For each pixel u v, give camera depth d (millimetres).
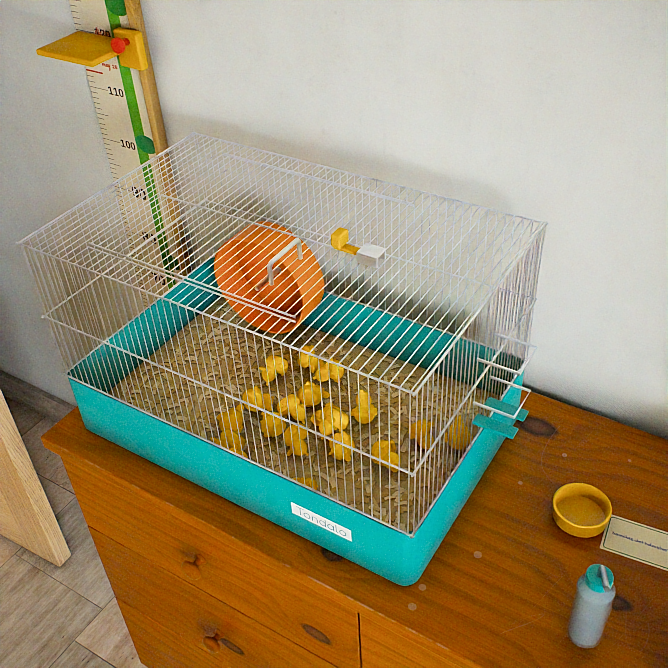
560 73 978
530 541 1058
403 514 1064
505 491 1123
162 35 1289
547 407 1244
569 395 1262
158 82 1354
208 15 1216
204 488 1151
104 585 1917
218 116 1325
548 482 1132
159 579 1352
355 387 1251
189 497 1140
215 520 1107
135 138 1448
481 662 933
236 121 1309
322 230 1237
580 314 1164
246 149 1333
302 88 1200
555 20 946
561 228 1100
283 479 1016
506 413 959
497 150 1084
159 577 1346
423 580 1020
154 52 1320
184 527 1178
